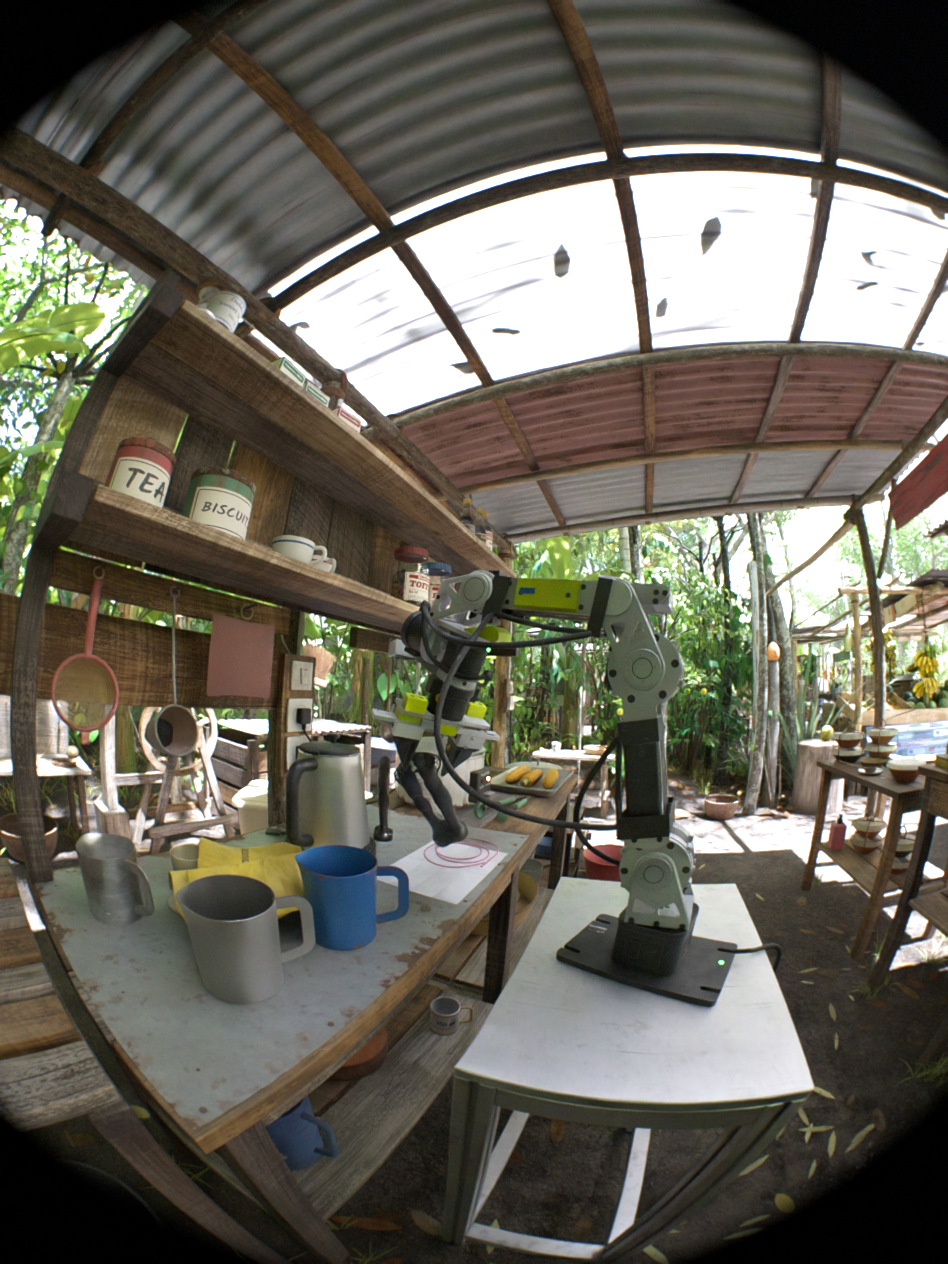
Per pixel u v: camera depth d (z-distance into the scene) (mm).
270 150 374
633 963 326
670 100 240
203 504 499
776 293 698
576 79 244
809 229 435
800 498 1889
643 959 321
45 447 1571
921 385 745
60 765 1246
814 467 1593
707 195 473
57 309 1273
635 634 413
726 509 2099
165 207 416
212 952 239
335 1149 205
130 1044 122
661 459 1642
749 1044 162
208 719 2164
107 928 258
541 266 813
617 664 419
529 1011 280
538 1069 196
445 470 1957
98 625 506
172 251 480
